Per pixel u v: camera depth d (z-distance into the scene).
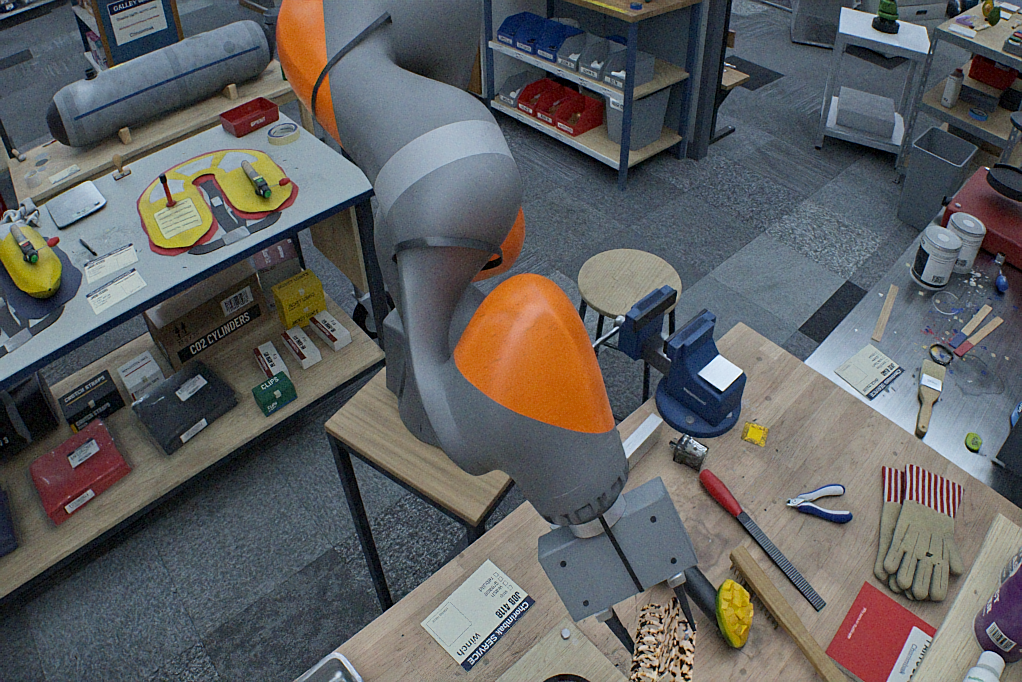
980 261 1.734
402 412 1.258
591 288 2.022
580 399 0.563
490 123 0.617
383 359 2.327
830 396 1.311
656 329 1.339
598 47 3.547
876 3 5.200
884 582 1.012
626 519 0.623
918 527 1.048
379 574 1.584
